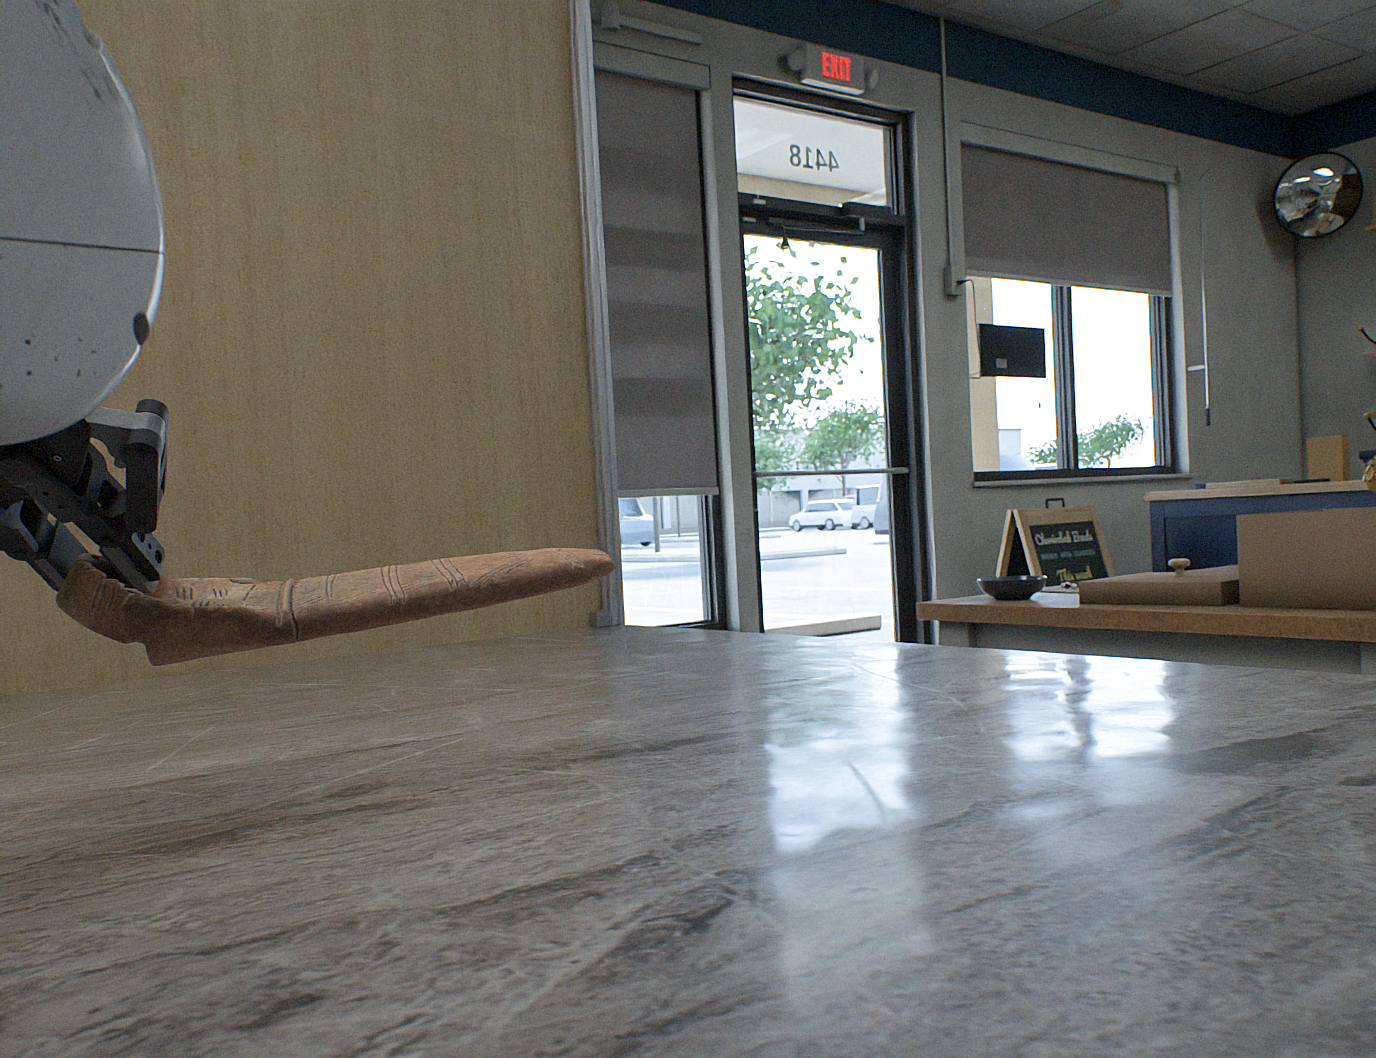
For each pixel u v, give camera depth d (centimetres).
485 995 31.6
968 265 552.7
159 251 26.1
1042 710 69.6
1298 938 32.7
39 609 108.4
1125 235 622.7
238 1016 31.2
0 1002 33.3
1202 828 43.7
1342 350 694.5
